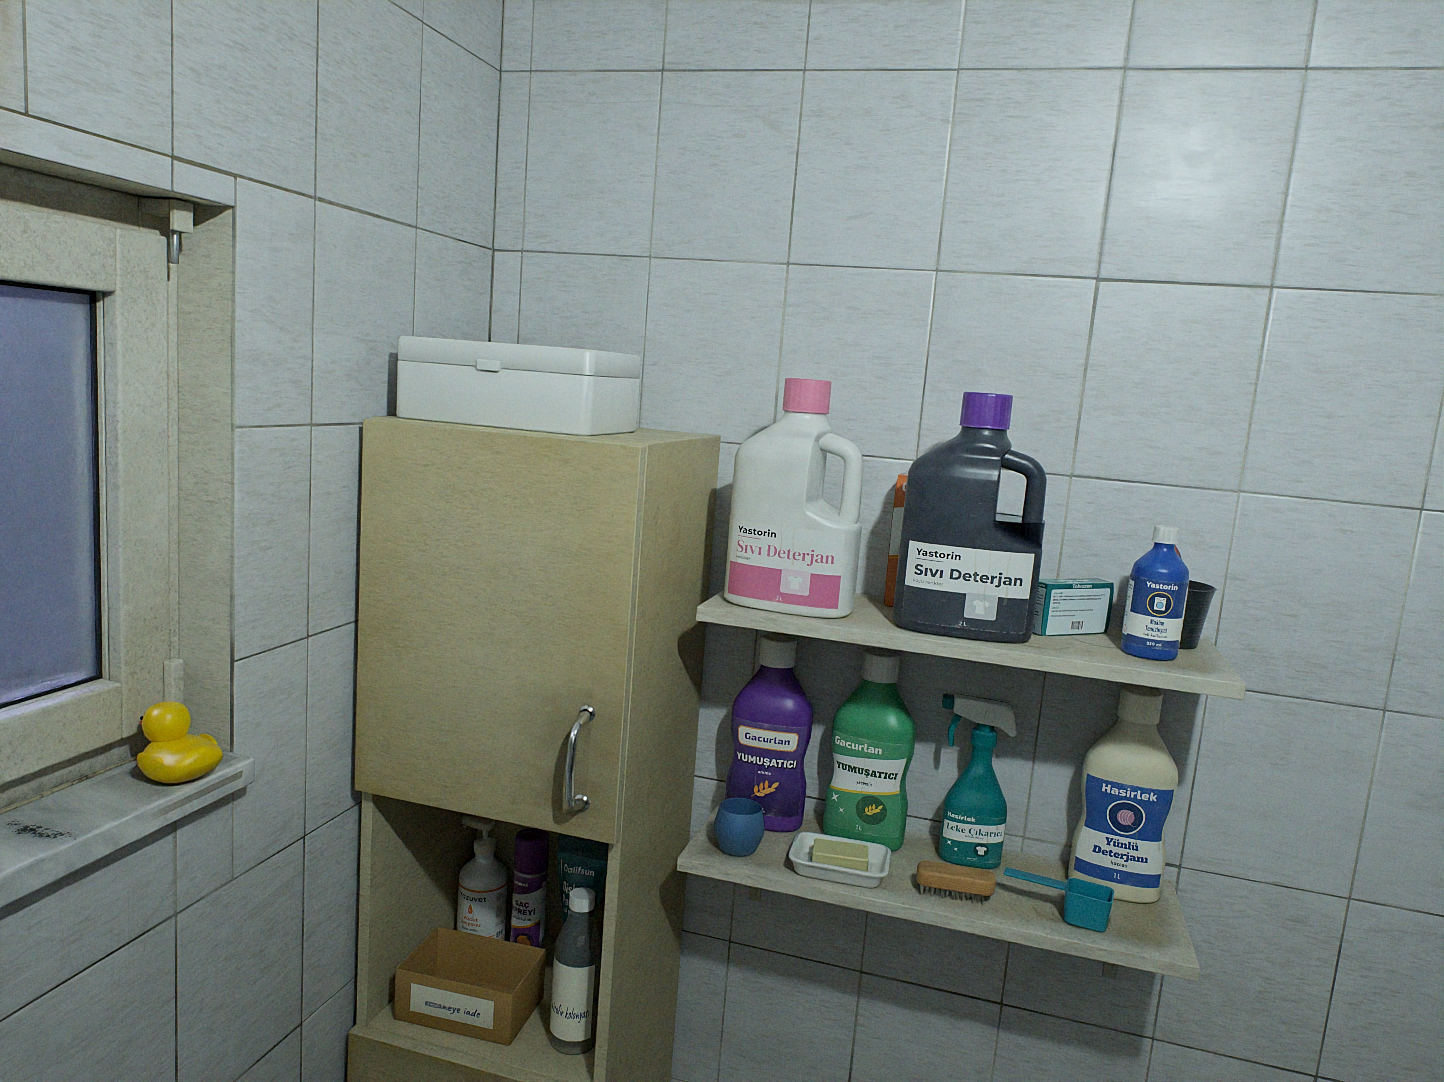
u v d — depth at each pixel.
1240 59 1.214
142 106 0.902
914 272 1.349
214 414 1.060
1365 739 1.271
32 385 0.917
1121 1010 1.397
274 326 1.092
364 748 1.292
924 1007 1.476
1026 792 1.396
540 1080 1.293
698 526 1.384
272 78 1.047
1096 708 1.355
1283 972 1.333
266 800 1.170
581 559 1.176
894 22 1.316
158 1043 1.053
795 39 1.353
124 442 0.983
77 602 0.988
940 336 1.350
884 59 1.325
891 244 1.352
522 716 1.223
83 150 0.852
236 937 1.148
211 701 1.109
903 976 1.478
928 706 1.418
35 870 0.854
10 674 0.929
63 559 0.968
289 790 1.207
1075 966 1.407
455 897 1.571
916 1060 1.490
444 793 1.268
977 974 1.448
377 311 1.261
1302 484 1.254
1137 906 1.277
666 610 1.292
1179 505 1.296
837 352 1.390
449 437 1.203
